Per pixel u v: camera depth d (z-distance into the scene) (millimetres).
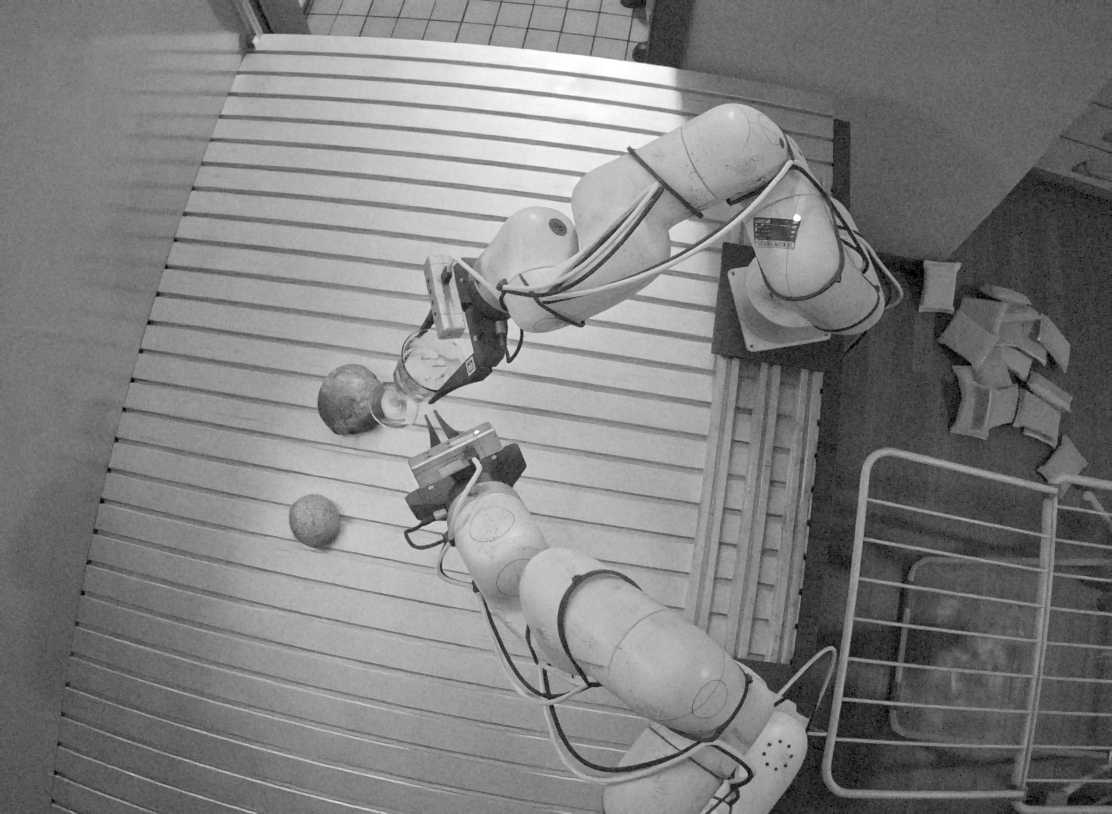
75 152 960
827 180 1241
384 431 1186
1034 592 1973
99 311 1098
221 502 1164
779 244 731
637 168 718
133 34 1018
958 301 2186
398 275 1247
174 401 1206
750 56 1512
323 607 1124
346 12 2491
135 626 1119
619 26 2443
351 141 1312
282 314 1236
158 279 1252
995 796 1010
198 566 1141
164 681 1110
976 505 2039
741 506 1147
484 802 1052
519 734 1076
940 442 2085
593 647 613
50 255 956
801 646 1098
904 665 1031
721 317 1179
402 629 1114
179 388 1223
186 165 1266
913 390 2123
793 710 969
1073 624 1945
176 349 1227
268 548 1146
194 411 1201
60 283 990
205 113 1288
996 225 2247
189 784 1059
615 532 1154
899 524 2034
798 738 774
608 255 688
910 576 1977
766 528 1138
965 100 1467
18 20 772
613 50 2418
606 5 2467
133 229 1149
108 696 1103
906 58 1401
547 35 2438
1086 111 1883
